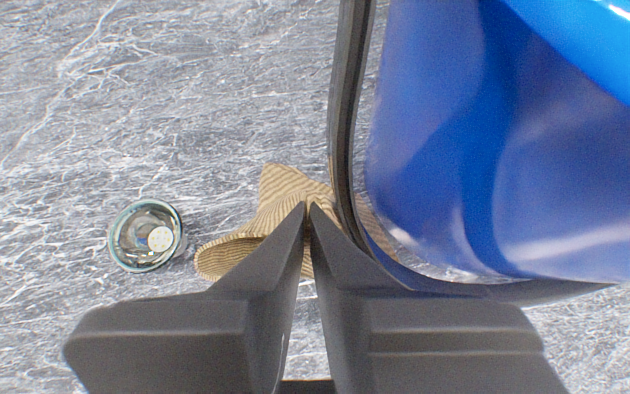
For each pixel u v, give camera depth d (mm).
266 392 71
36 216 317
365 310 51
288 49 368
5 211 320
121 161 332
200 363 50
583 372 265
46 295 295
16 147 340
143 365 50
